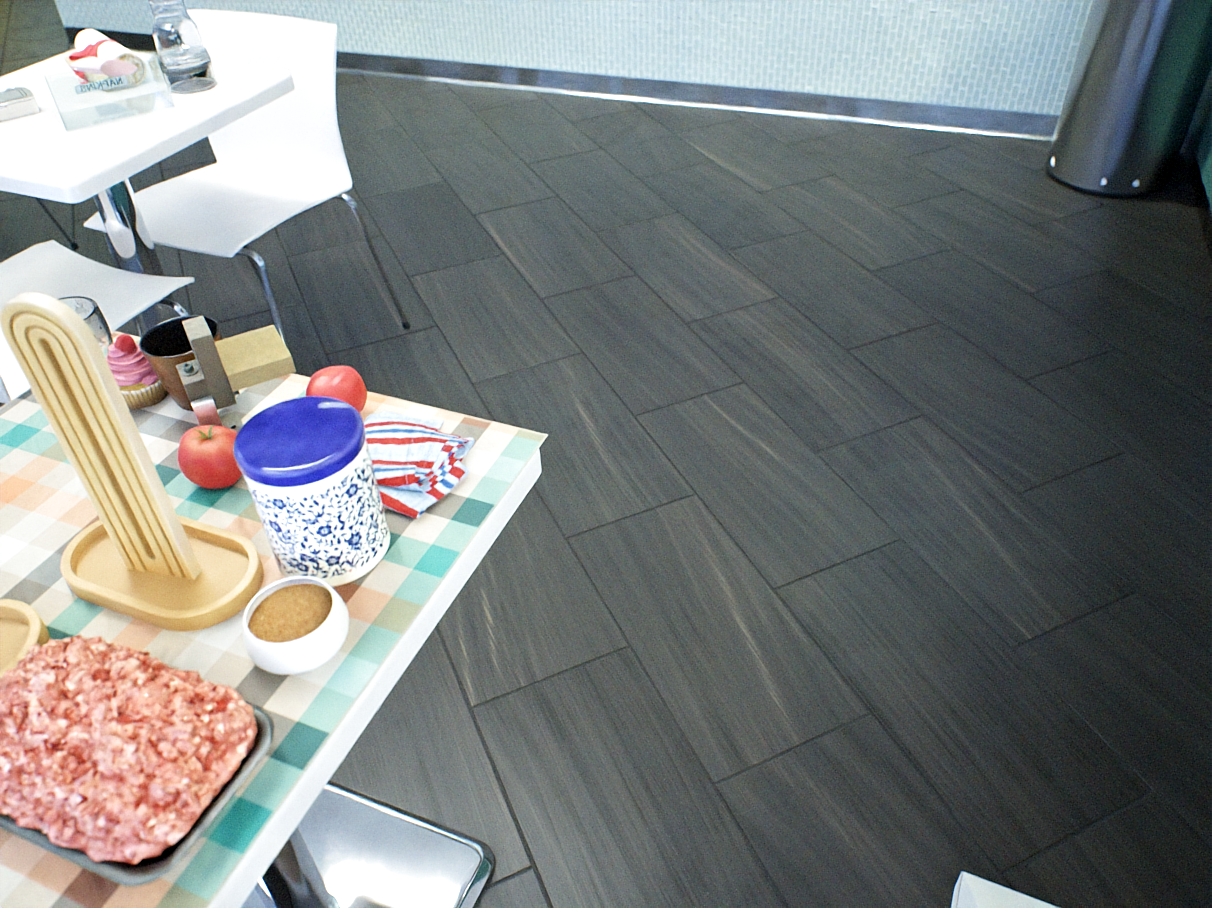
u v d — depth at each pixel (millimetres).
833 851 1382
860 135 3483
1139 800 1430
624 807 1447
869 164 3278
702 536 1895
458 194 3199
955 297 2574
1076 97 2955
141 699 634
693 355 2398
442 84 4081
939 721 1546
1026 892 1327
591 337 2479
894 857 1372
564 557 1862
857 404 2217
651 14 3622
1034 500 1944
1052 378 2270
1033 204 2996
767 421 2178
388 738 1556
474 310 2605
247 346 923
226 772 626
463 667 1663
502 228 2990
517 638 1709
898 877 1350
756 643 1683
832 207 3027
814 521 1918
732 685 1615
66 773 602
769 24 3492
